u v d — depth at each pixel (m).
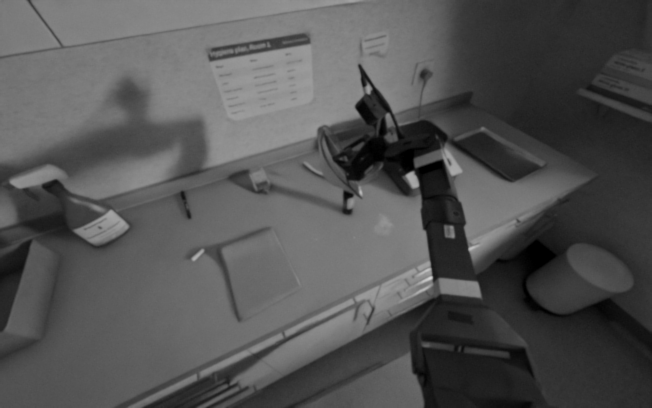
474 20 0.906
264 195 0.841
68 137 0.644
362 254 0.678
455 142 0.971
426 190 0.343
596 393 1.150
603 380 1.181
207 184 0.888
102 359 0.537
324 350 1.123
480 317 0.239
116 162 0.735
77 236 0.759
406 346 1.307
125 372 0.519
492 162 0.900
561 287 1.241
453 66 1.017
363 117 0.413
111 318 0.593
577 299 1.213
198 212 0.803
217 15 0.347
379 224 0.742
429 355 0.226
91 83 0.589
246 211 0.797
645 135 1.015
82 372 0.523
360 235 0.719
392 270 0.644
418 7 0.787
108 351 0.547
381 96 0.398
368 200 0.807
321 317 0.734
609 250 1.251
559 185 0.816
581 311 1.384
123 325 0.582
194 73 0.661
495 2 0.890
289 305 0.596
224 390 0.731
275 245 0.700
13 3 0.269
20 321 0.535
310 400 1.167
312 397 1.174
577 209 1.318
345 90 0.886
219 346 0.544
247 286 0.627
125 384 0.506
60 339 0.567
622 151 1.091
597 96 0.990
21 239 0.757
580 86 1.146
